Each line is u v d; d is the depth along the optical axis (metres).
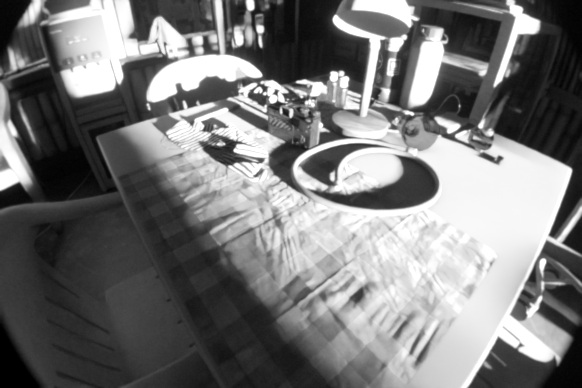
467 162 0.629
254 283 0.375
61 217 0.533
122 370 0.524
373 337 0.319
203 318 0.334
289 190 0.533
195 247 0.421
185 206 0.493
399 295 0.362
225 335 0.318
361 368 0.291
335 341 0.315
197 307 0.345
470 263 0.402
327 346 0.311
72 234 1.360
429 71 0.776
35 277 0.447
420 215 0.484
